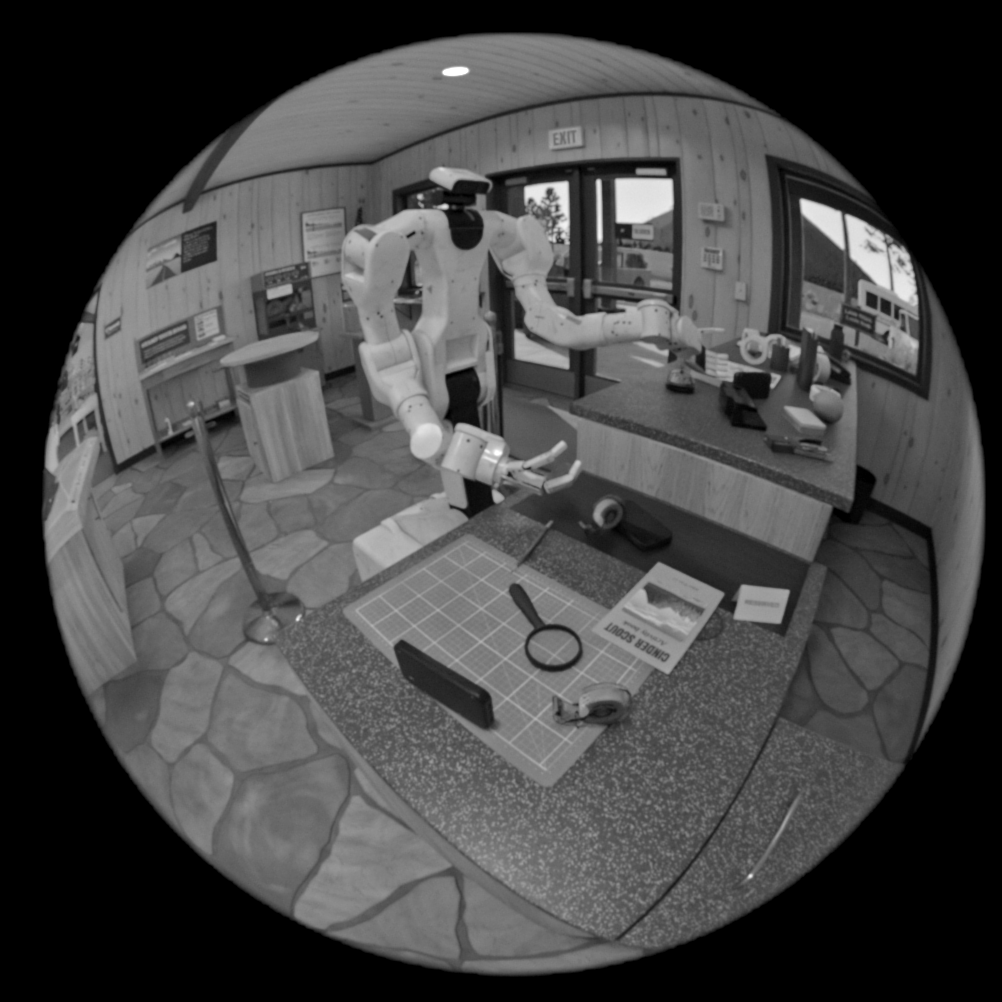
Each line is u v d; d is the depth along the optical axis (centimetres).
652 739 49.3
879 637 137.7
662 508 94.8
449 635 66.1
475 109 250.1
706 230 224.9
